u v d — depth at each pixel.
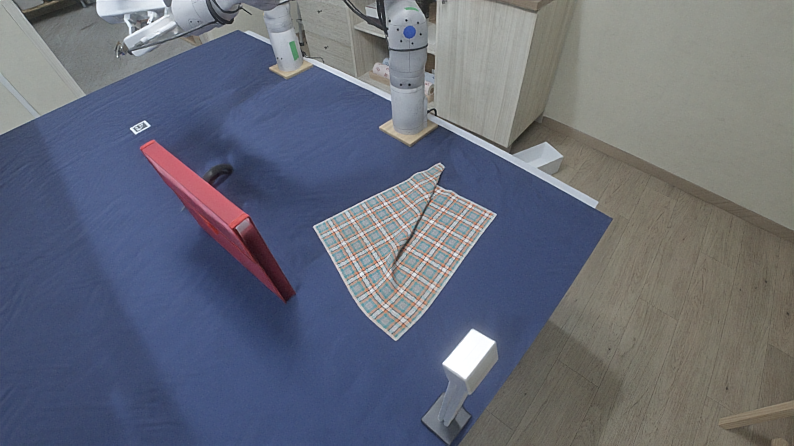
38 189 0.889
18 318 0.645
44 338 0.619
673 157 1.842
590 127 2.077
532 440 1.170
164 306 0.664
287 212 0.812
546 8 1.426
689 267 1.588
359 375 0.583
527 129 2.258
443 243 0.748
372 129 1.000
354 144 0.960
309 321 0.645
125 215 0.818
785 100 1.354
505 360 0.594
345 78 1.195
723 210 1.809
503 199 0.825
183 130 1.033
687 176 1.851
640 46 1.616
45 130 1.073
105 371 0.582
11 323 0.638
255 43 1.410
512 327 0.631
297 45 1.180
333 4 2.117
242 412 0.545
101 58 3.211
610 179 1.966
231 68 1.276
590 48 1.783
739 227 1.733
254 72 1.246
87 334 0.625
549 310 0.650
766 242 1.668
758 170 1.586
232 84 1.197
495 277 0.697
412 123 0.933
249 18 2.742
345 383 0.575
